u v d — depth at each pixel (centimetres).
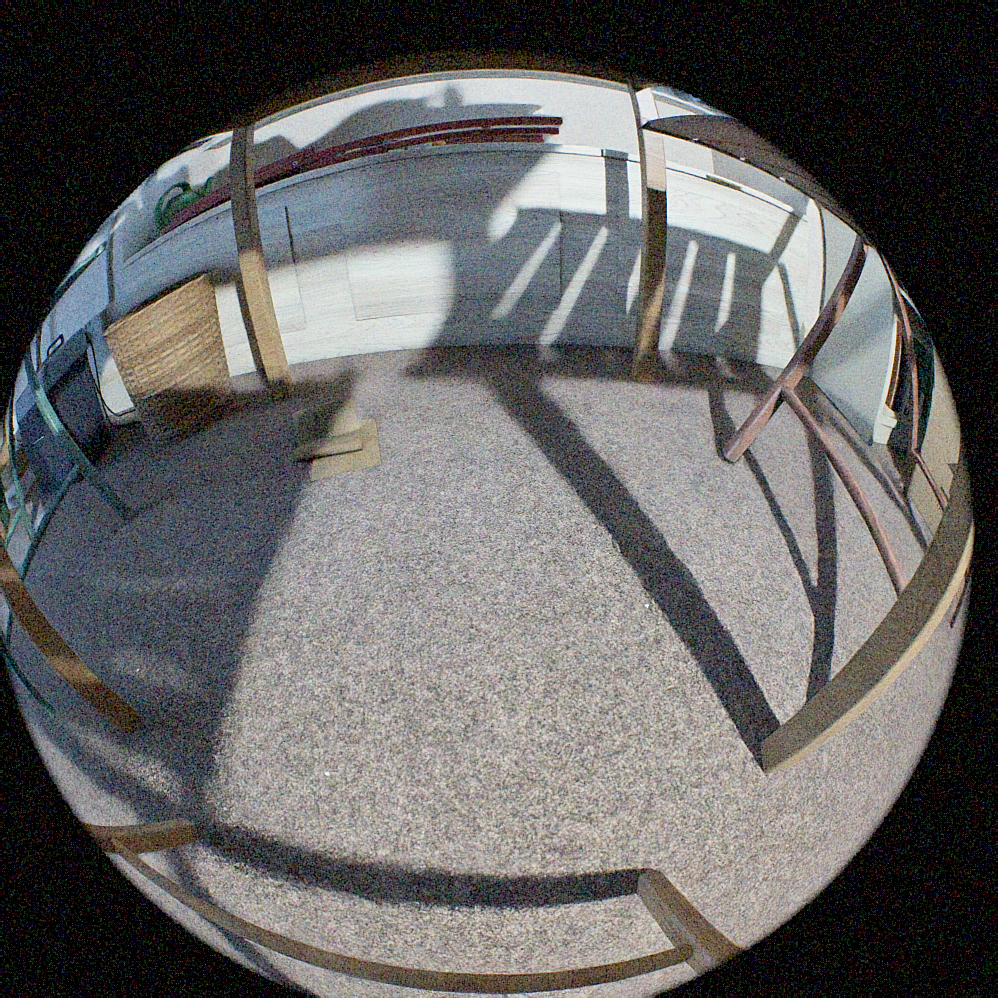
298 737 35.7
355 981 18.0
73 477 47.1
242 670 40.4
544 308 80.7
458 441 64.0
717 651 39.1
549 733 35.5
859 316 53.3
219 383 75.0
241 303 77.6
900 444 62.4
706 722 34.4
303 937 21.3
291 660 41.3
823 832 22.6
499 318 83.2
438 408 70.7
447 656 41.2
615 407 68.9
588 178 59.4
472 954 21.6
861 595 40.7
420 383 77.2
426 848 28.9
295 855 27.6
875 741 27.3
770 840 24.6
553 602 44.7
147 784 29.8
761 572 45.1
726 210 58.1
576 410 68.5
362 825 30.2
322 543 51.9
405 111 78.3
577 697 37.6
